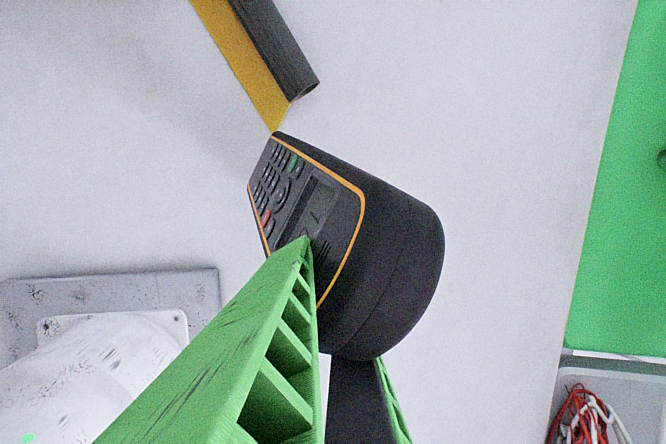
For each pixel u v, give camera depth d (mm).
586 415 333
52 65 280
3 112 284
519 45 293
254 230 306
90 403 227
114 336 263
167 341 295
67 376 229
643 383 366
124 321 286
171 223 302
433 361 331
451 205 310
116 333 267
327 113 294
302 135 296
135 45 280
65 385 228
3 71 280
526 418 344
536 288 325
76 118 286
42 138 288
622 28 295
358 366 103
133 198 298
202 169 297
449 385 336
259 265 311
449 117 299
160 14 278
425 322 325
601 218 339
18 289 294
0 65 279
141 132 290
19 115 285
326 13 283
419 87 294
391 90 294
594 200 336
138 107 287
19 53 278
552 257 321
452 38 290
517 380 338
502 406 341
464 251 317
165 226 302
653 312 355
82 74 282
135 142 291
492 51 293
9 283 294
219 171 297
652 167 333
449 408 339
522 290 325
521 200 312
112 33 278
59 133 288
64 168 292
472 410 341
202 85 287
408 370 332
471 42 291
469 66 294
